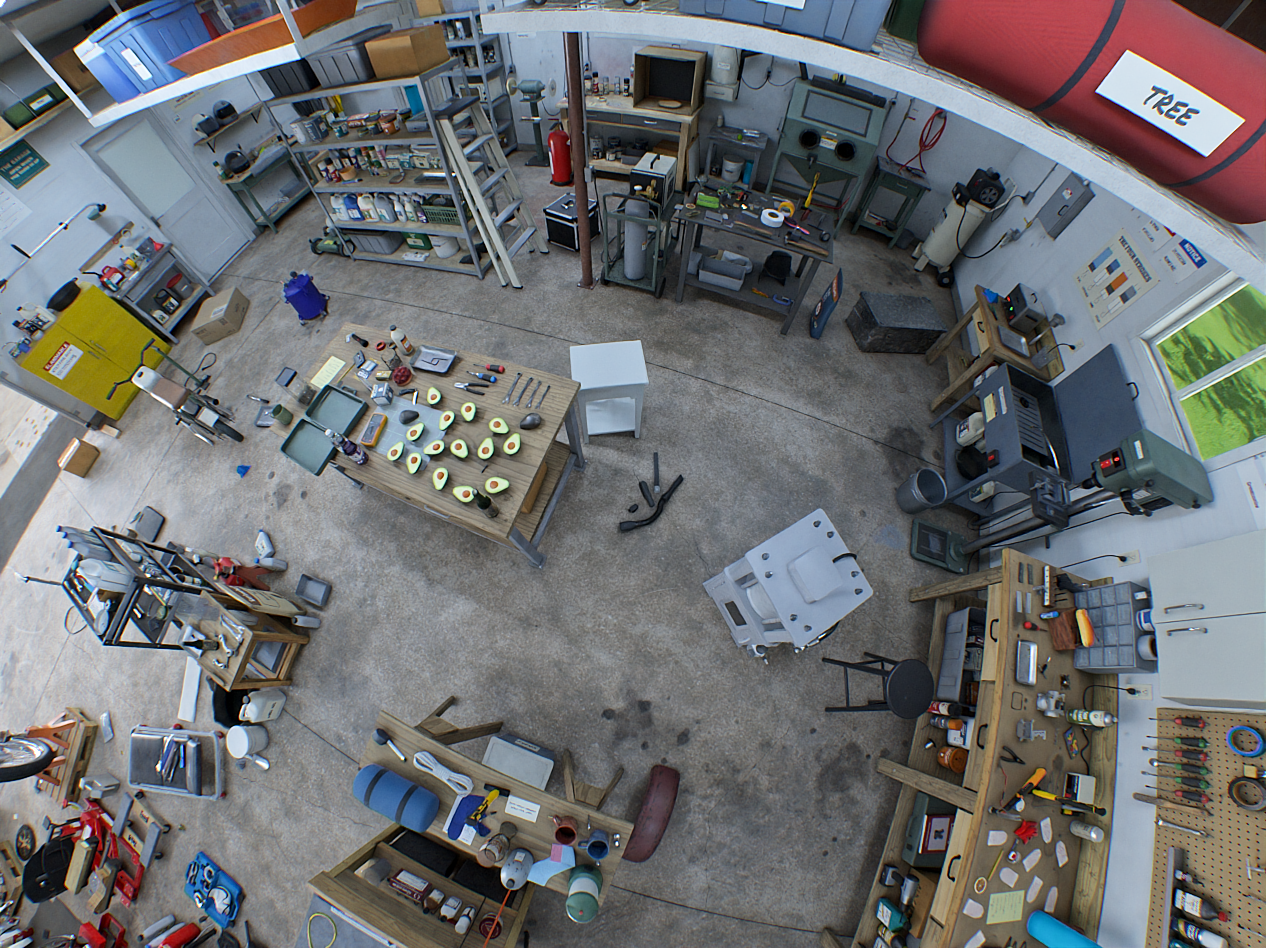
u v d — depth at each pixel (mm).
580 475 2617
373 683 2072
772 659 2152
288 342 3185
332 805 1747
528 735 1992
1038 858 921
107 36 809
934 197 3222
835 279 2785
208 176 3119
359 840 1675
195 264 3506
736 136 3393
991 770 1103
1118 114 460
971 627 1882
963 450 2451
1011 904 862
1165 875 598
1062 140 508
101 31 774
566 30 719
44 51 1297
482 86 3479
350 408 1825
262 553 2311
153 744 1654
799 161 3187
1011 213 2531
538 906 1581
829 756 1905
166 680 1945
